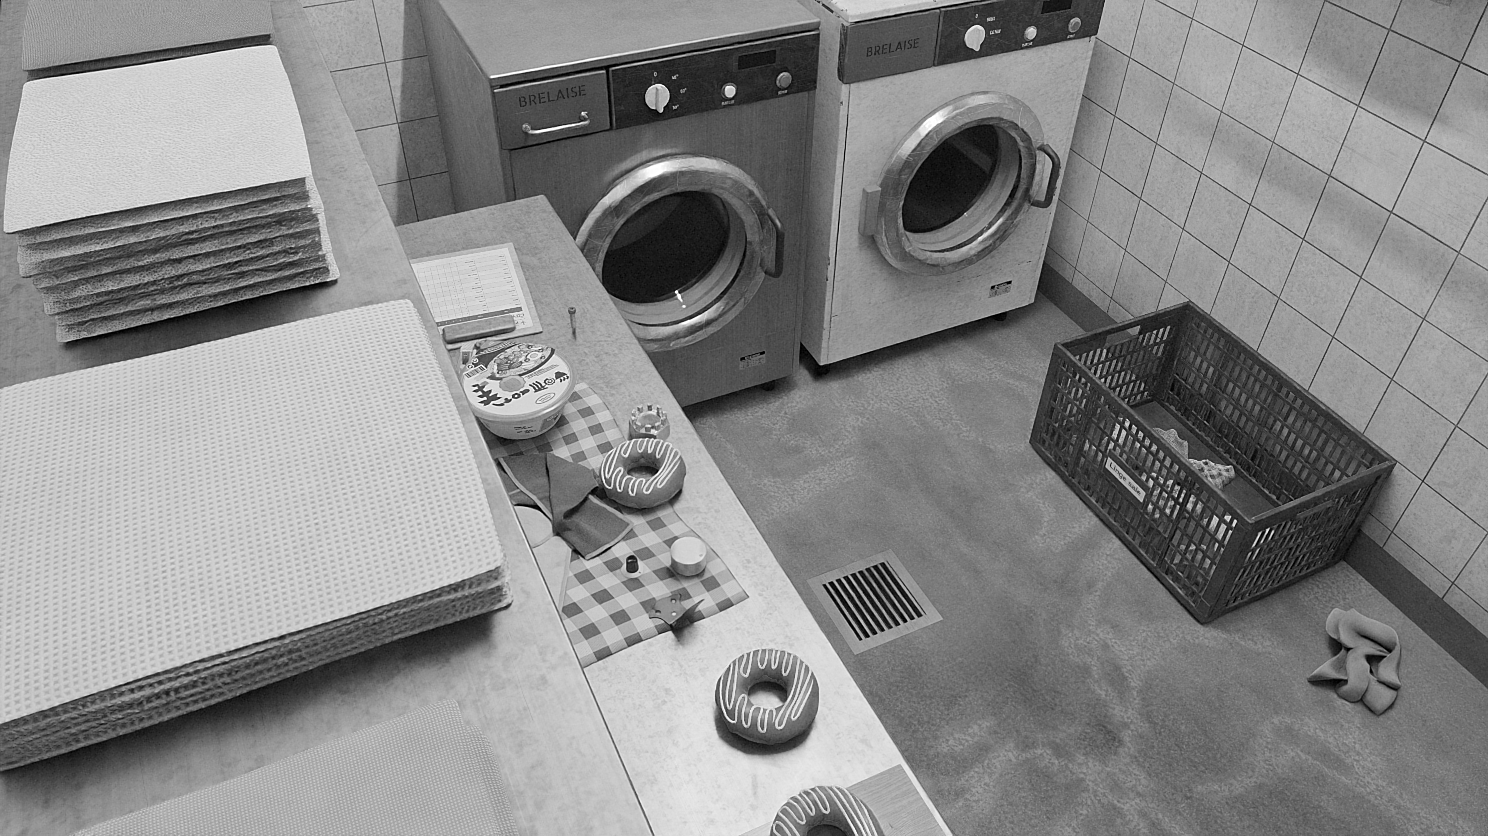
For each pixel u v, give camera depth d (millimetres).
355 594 492
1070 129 2592
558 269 1656
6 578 494
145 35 891
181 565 502
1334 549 2310
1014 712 2076
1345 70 2050
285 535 517
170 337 685
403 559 508
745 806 1008
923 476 2550
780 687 1106
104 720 464
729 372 2593
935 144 2371
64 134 703
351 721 482
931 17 2212
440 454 560
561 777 464
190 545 511
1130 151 2633
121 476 544
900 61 2247
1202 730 2052
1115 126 2656
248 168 674
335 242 769
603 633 1150
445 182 2697
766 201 2281
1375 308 2134
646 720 1075
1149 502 2284
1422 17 1886
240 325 695
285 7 1087
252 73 774
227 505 531
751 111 2167
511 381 1352
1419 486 2151
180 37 890
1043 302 3081
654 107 2053
